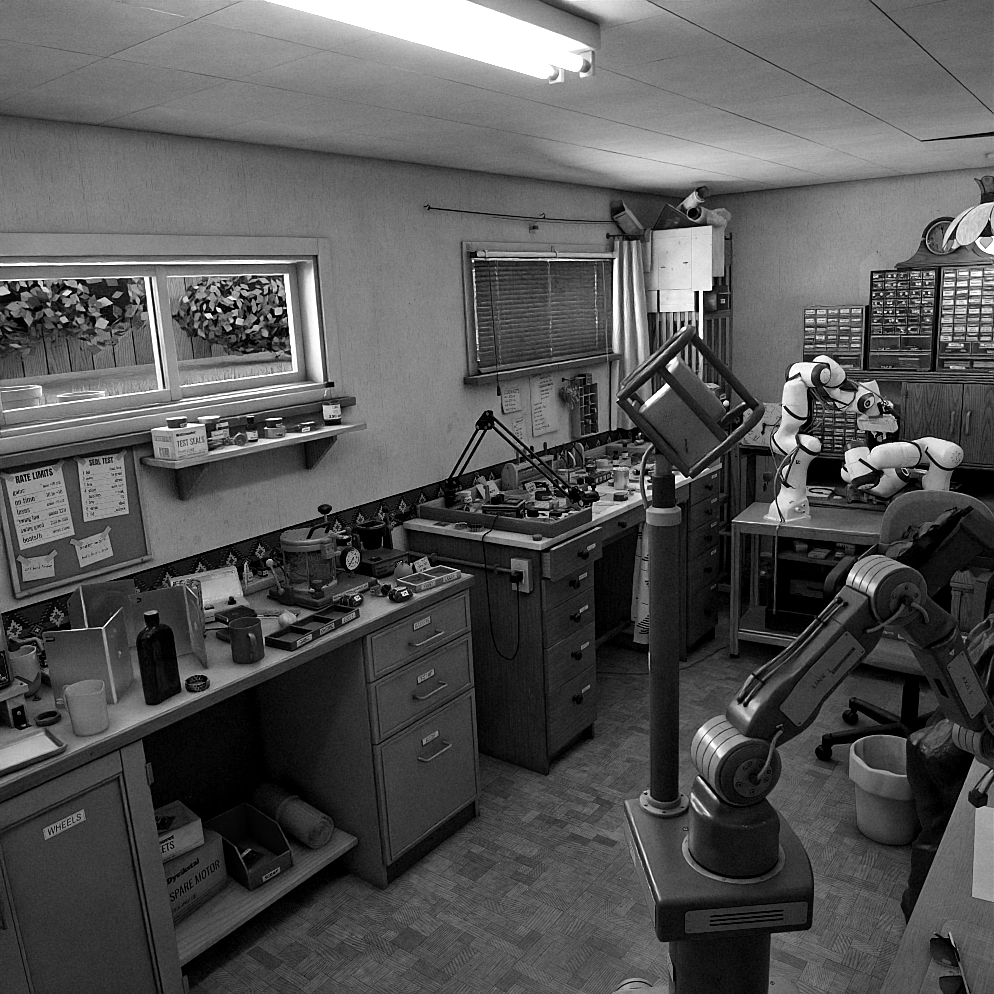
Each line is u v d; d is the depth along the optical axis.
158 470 2.536
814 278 4.691
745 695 1.385
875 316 4.290
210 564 2.712
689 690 3.868
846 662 1.359
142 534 2.504
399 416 3.326
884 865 2.631
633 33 1.718
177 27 1.530
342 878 2.713
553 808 3.032
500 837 2.884
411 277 3.301
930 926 1.357
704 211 4.289
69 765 1.776
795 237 4.706
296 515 2.970
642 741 3.452
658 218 4.484
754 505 4.277
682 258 4.388
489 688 3.324
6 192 2.120
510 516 3.240
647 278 4.521
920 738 2.203
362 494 3.211
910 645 1.431
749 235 4.856
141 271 2.488
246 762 2.859
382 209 3.144
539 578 3.064
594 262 4.246
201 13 1.464
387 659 2.529
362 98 2.159
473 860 2.771
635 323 4.498
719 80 2.147
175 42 1.613
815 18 1.662
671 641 1.482
